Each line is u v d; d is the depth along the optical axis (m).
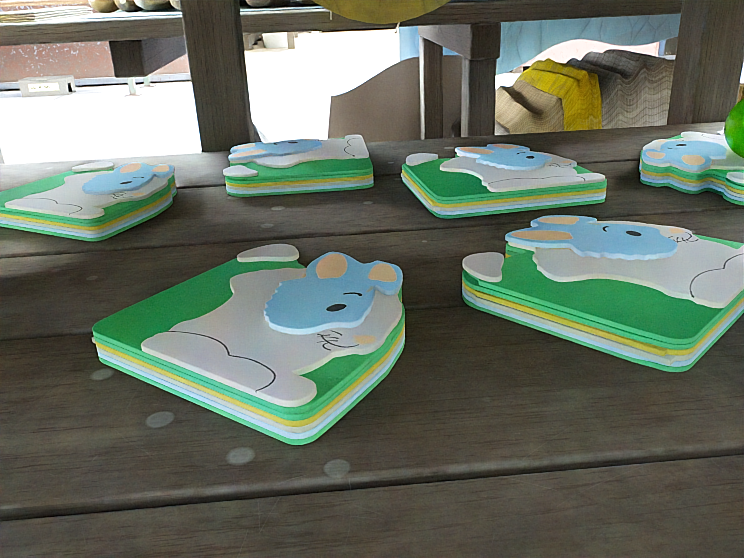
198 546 0.238
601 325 0.344
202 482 0.269
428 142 0.814
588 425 0.293
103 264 0.490
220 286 0.400
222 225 0.560
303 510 0.253
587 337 0.349
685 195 0.584
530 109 1.197
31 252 0.520
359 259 0.479
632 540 0.233
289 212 0.585
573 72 1.164
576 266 0.398
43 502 0.263
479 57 0.973
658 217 0.535
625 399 0.310
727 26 0.811
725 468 0.264
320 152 0.693
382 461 0.277
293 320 0.342
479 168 0.610
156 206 0.590
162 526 0.248
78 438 0.299
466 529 0.241
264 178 0.628
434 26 1.243
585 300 0.363
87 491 0.267
